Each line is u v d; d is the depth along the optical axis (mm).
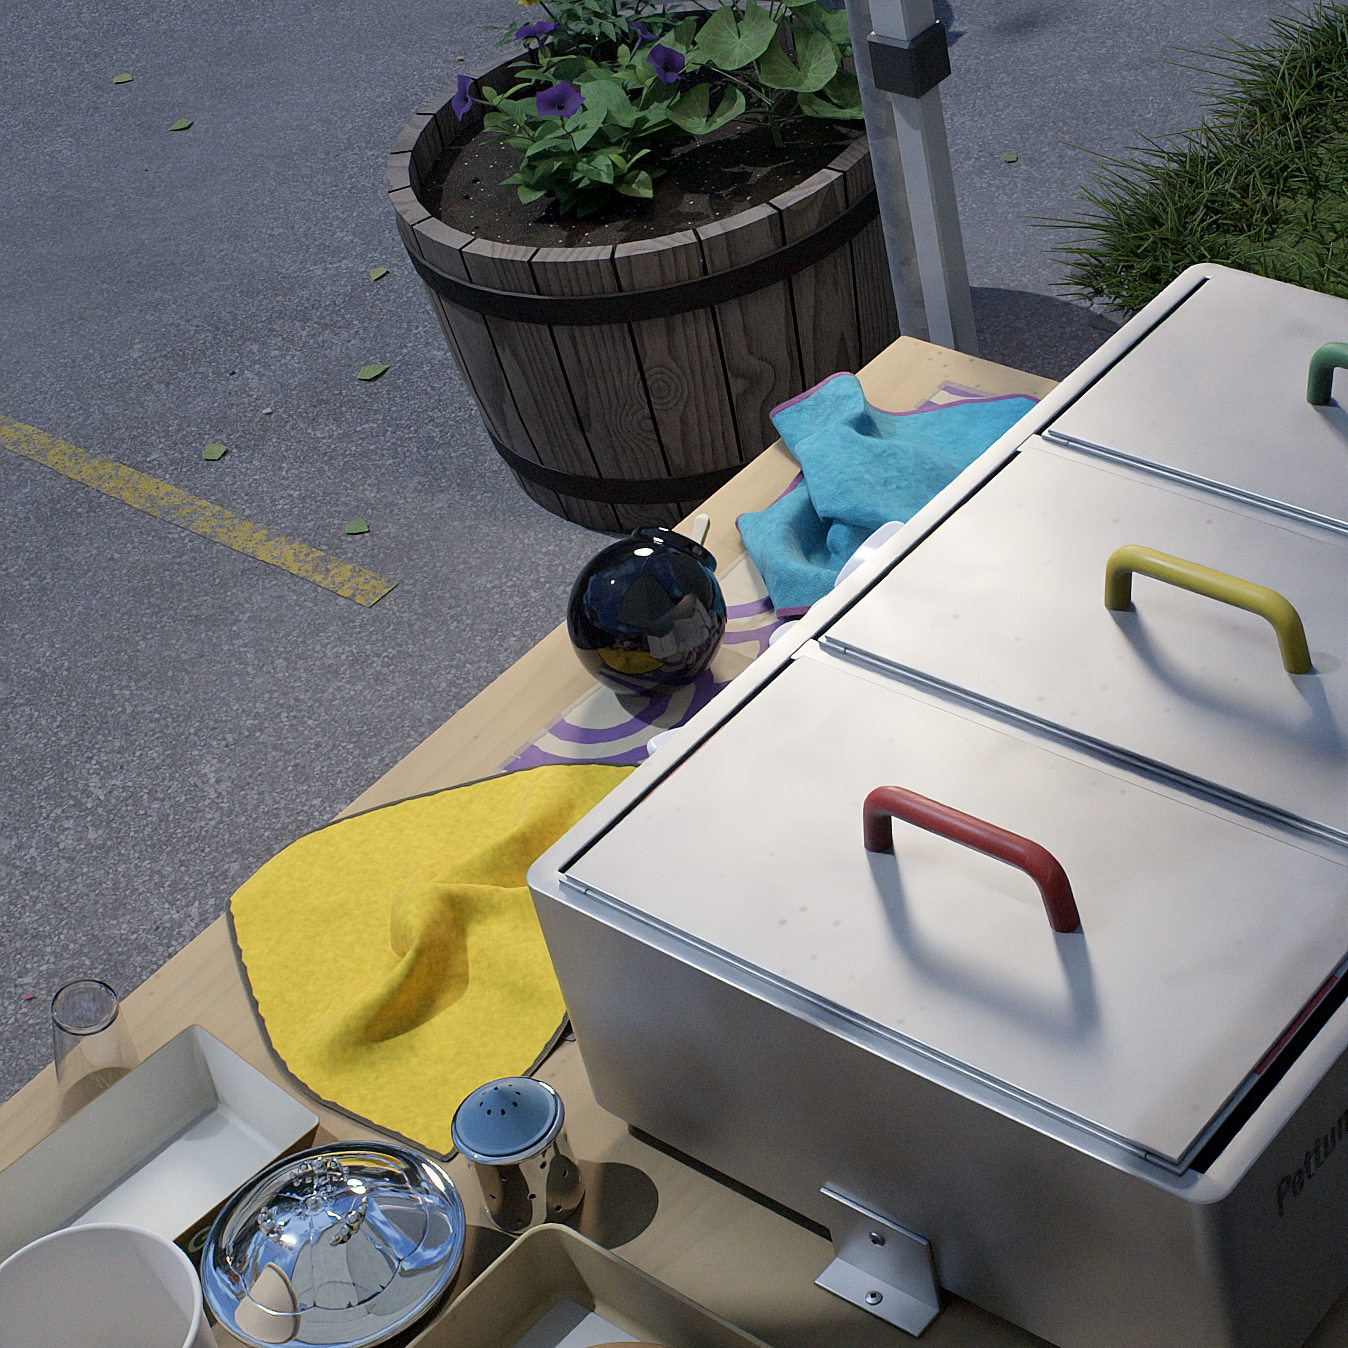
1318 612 1307
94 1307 1227
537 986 1424
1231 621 1311
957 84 3785
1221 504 1391
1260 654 1290
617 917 1226
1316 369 1420
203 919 2696
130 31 4379
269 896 1519
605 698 1610
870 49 1774
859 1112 1179
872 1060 1146
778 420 1776
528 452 3062
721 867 1233
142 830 2816
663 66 2863
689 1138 1297
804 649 1352
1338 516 1361
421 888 1456
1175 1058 1106
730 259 2828
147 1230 1197
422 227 2912
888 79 1780
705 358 2897
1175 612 1323
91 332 3631
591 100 2941
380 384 3410
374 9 4278
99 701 2997
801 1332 1239
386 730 2883
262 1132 1375
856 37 2051
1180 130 3599
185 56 4263
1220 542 1359
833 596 1381
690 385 2916
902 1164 1182
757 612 1651
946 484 1699
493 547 3107
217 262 3721
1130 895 1181
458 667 2948
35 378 3562
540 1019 1412
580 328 2868
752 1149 1262
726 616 1589
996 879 1201
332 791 2820
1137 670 1294
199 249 3759
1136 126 3624
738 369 2918
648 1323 1240
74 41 4389
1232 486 1393
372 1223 1227
